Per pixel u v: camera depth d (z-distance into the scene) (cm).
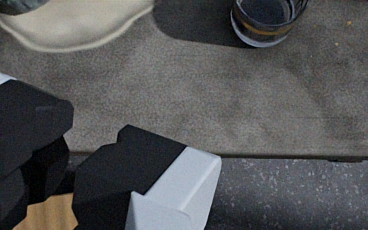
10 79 8.8
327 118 40.5
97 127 40.6
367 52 41.1
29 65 41.3
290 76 40.9
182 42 41.4
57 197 55.9
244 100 40.8
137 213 6.5
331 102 40.6
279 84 40.9
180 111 40.7
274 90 40.8
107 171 7.2
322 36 41.3
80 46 41.3
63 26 41.6
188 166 7.7
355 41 41.2
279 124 40.5
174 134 40.5
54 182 9.3
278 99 40.7
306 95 40.7
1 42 41.6
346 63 41.0
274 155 40.7
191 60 41.2
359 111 40.5
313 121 40.5
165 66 41.2
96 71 41.2
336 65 41.0
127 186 7.0
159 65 41.2
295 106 40.6
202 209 8.2
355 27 41.4
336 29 41.4
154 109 40.8
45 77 41.2
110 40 41.5
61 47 41.5
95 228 7.5
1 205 8.0
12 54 41.5
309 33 41.4
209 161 7.9
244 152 40.4
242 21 36.8
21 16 41.7
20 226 55.5
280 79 40.9
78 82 41.1
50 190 9.3
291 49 41.2
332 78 40.9
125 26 41.5
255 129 40.5
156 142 8.1
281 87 40.8
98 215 7.3
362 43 41.2
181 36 41.5
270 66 41.1
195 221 8.0
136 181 7.1
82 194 7.3
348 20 41.5
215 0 41.8
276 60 41.1
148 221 6.4
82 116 40.8
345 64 41.0
